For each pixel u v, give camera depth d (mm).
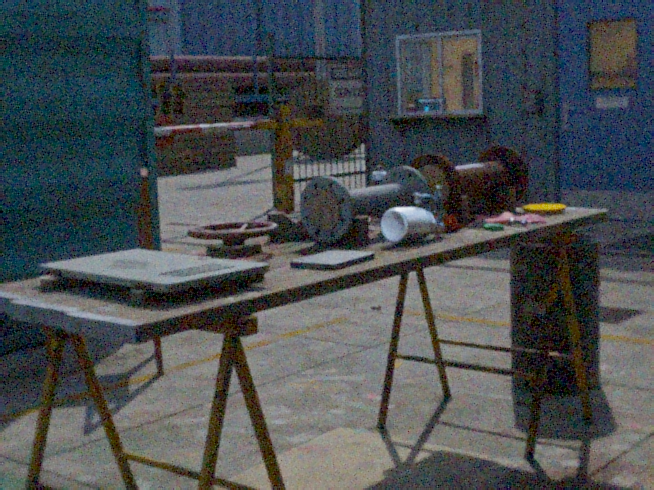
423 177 3202
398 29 10489
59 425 3900
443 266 7207
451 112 10273
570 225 3404
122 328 2023
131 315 2102
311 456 3456
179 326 2090
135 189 5629
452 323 5400
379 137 10816
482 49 9902
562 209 3560
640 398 3959
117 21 5468
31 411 4092
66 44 5243
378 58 10694
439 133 10336
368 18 10701
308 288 2394
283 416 3913
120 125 5539
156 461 2702
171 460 3470
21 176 5085
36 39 5097
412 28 10380
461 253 2895
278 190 11100
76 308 2192
